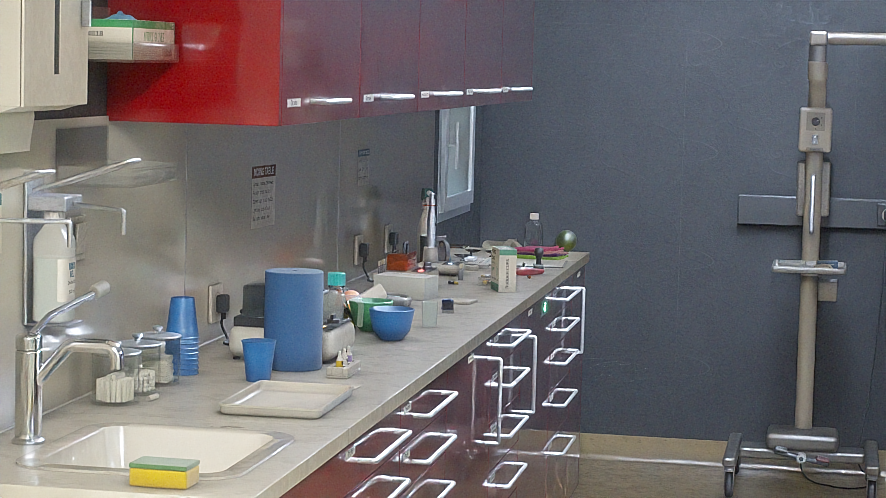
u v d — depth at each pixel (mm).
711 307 8082
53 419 3653
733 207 8035
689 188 8060
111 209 3518
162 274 4329
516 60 6738
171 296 4394
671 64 8034
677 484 7759
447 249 6424
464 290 5858
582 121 8115
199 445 3558
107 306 4008
